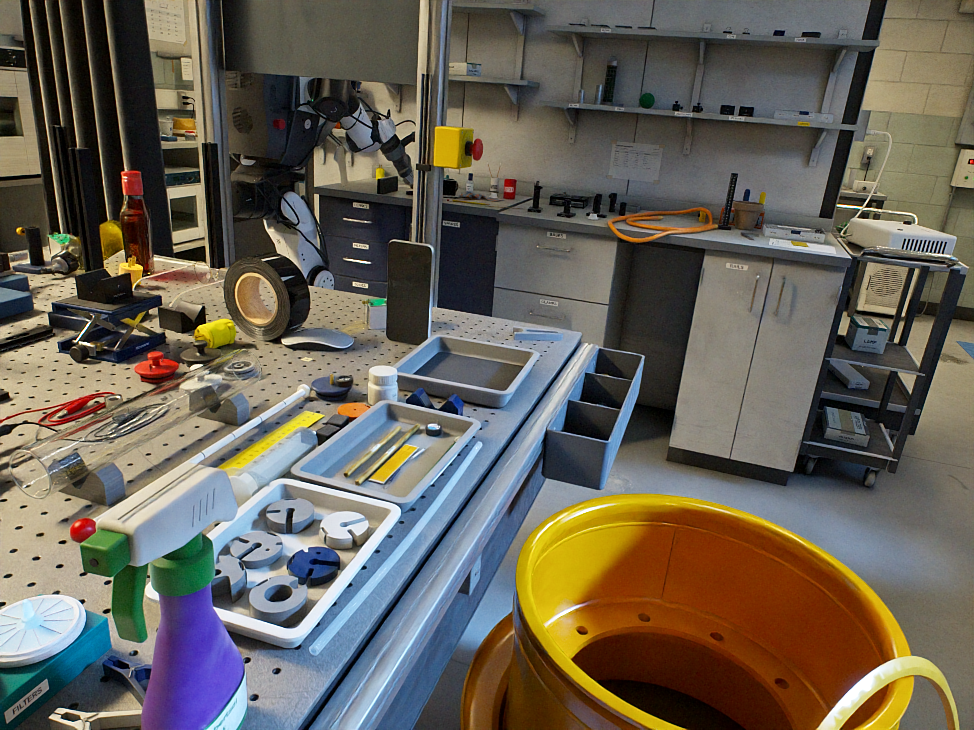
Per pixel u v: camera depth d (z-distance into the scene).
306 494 0.667
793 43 2.437
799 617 1.324
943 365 4.170
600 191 2.987
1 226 3.917
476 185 3.131
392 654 0.521
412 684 0.669
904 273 4.976
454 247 2.760
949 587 2.115
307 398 0.909
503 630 1.443
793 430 2.475
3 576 0.551
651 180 2.905
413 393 0.866
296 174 2.348
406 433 0.816
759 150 2.739
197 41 1.386
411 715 0.685
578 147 2.959
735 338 2.439
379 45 1.315
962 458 2.976
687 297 2.973
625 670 1.588
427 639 0.573
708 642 1.398
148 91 1.757
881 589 2.081
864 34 2.528
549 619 1.406
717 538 1.411
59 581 0.551
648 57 2.763
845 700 0.882
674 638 1.521
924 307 5.309
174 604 0.375
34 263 1.366
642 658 1.569
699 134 2.791
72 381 0.903
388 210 2.802
